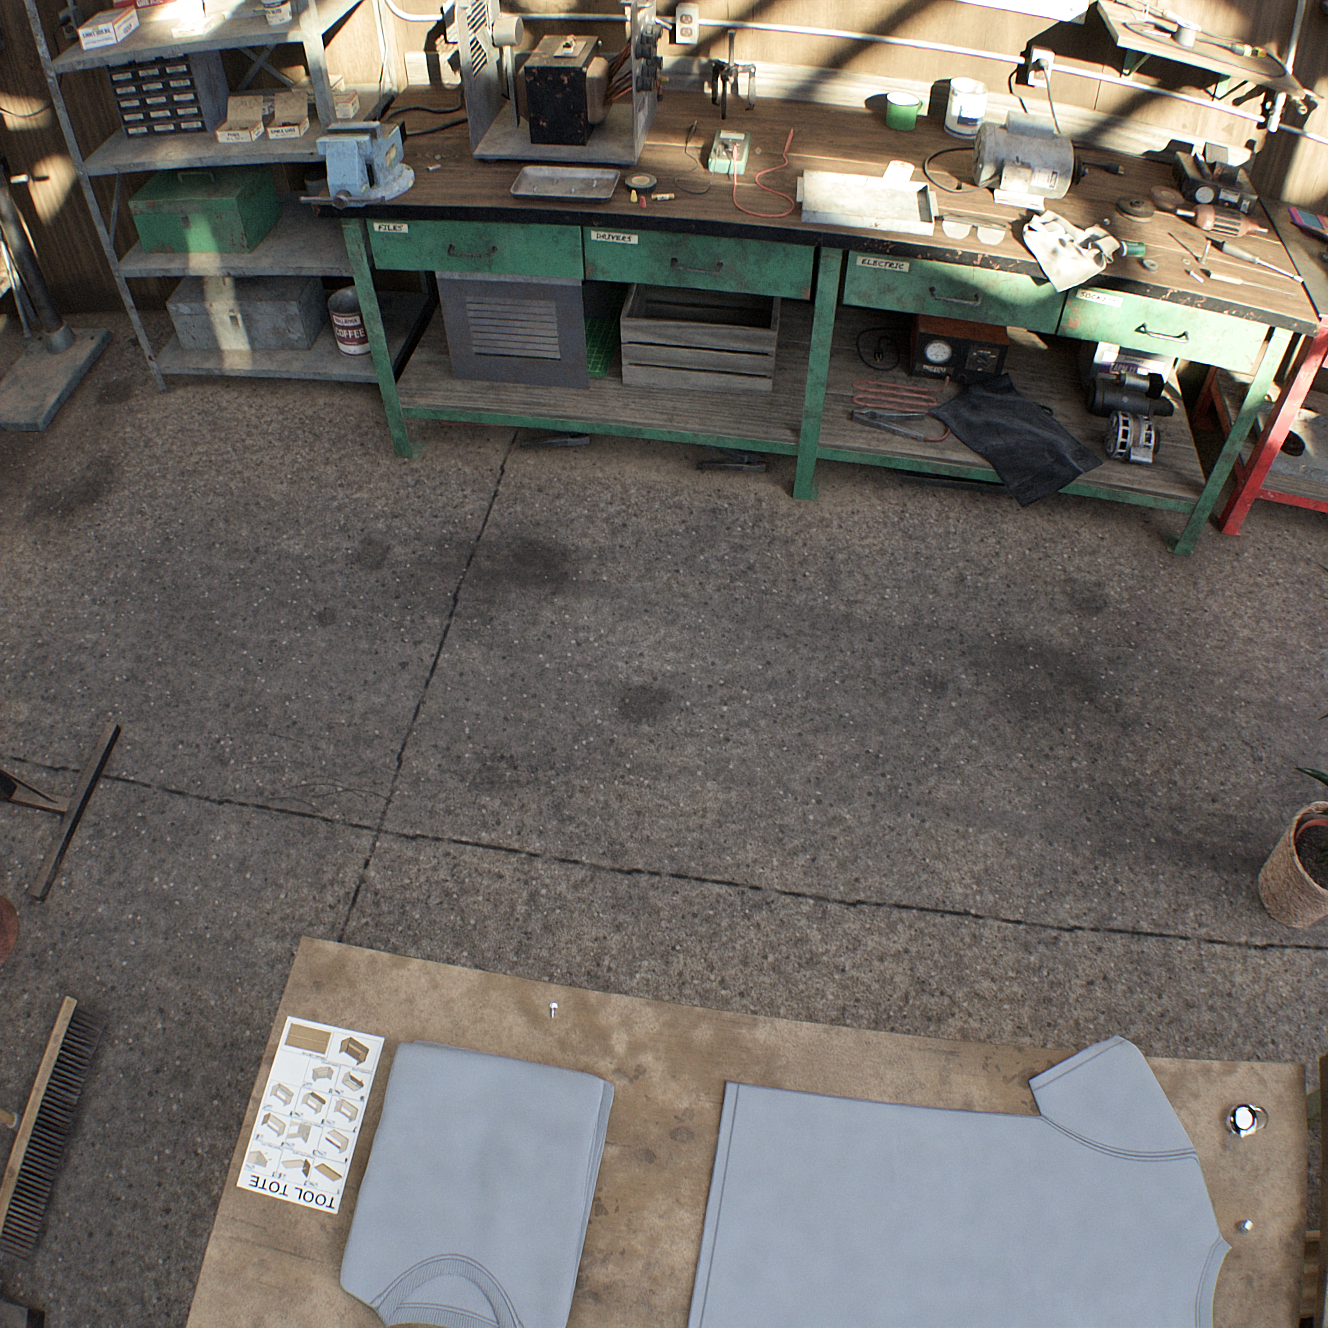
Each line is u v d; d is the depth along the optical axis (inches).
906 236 88.35
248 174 113.41
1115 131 99.25
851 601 109.83
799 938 88.76
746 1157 49.13
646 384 116.35
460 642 107.80
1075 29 91.72
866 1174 48.38
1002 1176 47.86
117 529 119.05
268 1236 46.95
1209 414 127.73
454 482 121.30
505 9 102.28
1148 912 88.60
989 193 93.48
